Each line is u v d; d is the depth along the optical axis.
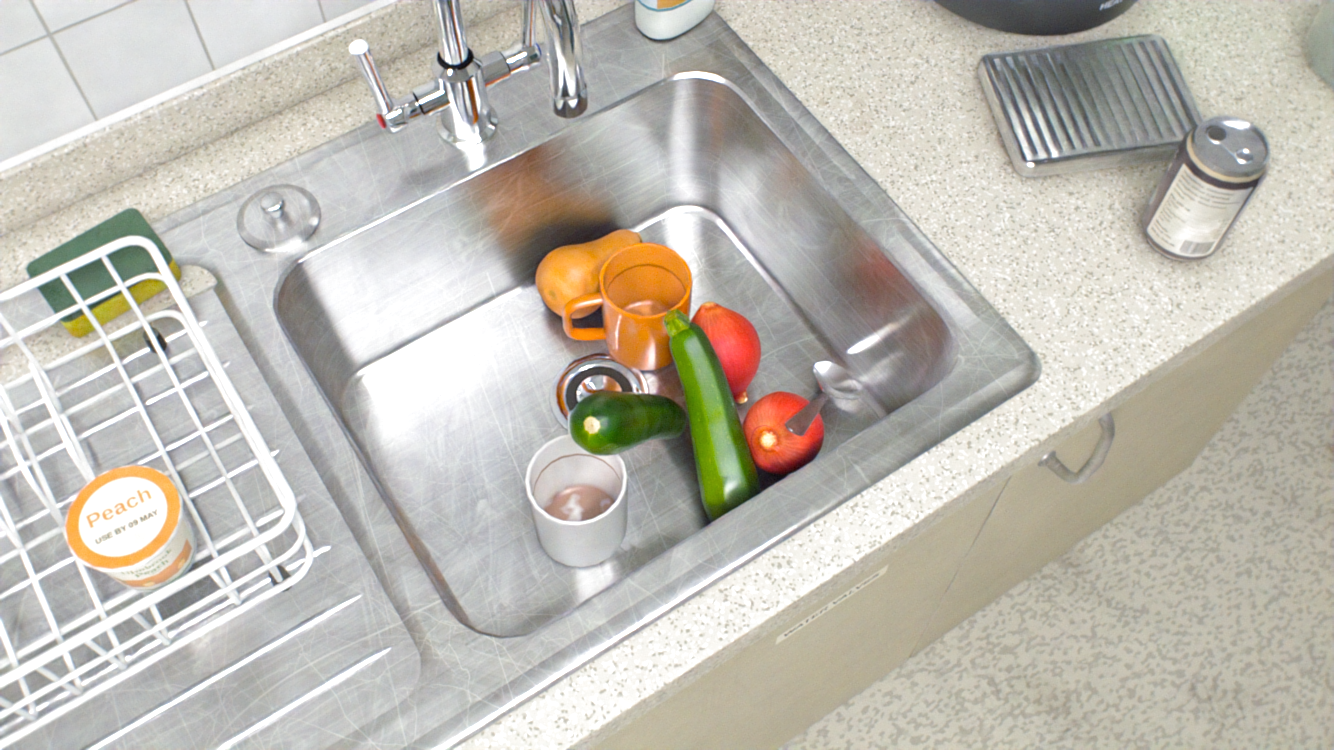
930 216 1.063
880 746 1.734
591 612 0.882
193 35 1.018
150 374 0.961
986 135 1.108
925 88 1.136
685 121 1.186
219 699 0.856
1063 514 1.488
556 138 1.109
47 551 0.910
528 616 1.059
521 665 0.863
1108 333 1.004
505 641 0.871
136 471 0.842
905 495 0.931
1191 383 1.336
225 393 0.947
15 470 0.941
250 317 1.005
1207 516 1.911
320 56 1.096
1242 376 1.479
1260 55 1.159
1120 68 1.120
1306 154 1.099
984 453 0.949
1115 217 1.063
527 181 1.128
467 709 0.847
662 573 0.897
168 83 1.039
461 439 1.144
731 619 0.882
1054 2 1.115
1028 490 1.270
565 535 1.018
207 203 1.061
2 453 0.950
